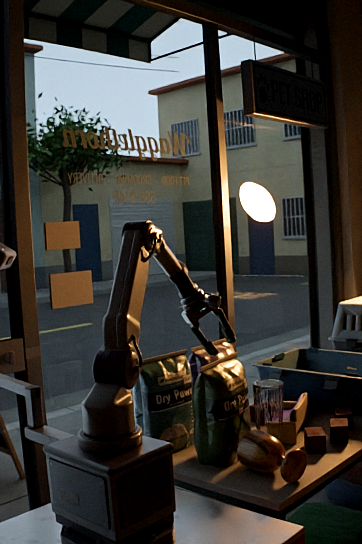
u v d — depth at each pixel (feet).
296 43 8.619
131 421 3.624
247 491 4.423
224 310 7.442
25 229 5.317
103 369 3.712
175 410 5.328
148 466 3.482
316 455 5.049
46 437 3.890
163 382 5.267
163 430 5.238
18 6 5.202
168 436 5.265
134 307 3.946
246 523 3.914
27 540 3.774
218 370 5.040
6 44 5.180
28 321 5.338
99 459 3.411
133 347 3.855
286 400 6.644
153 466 3.512
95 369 3.730
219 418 4.890
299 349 7.533
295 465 4.499
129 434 3.594
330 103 9.326
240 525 3.891
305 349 7.528
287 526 3.823
